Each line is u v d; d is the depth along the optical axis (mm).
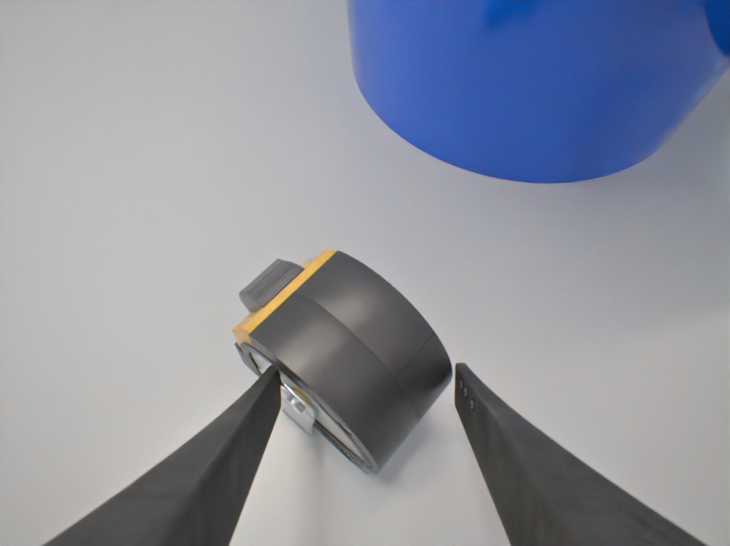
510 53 201
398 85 252
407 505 188
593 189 267
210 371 212
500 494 111
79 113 288
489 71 212
